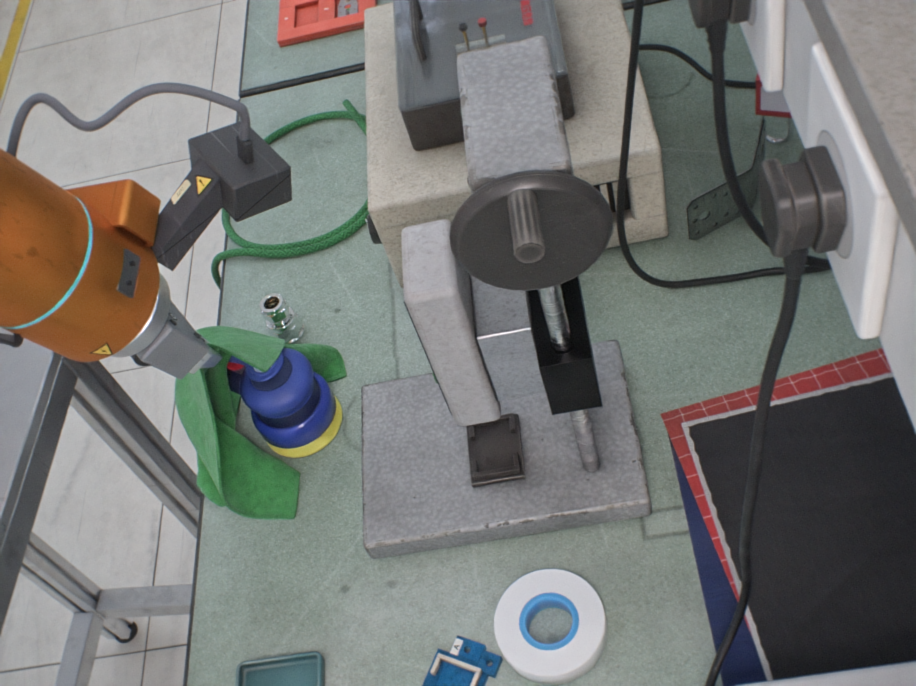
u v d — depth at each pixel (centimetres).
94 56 283.4
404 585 85.1
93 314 68.4
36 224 62.7
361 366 99.5
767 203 41.1
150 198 72.8
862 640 74.1
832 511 80.2
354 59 127.7
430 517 84.4
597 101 95.2
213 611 87.7
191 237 74.6
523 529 83.3
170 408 204.5
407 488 86.5
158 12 289.1
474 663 79.4
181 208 73.7
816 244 41.3
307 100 125.1
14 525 98.4
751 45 51.8
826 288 92.7
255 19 137.5
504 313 72.3
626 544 82.9
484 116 59.4
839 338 89.4
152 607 163.5
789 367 88.9
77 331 68.7
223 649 85.5
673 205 102.4
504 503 83.6
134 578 183.6
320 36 131.5
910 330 37.4
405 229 71.1
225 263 112.2
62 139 264.5
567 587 79.8
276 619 86.0
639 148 90.5
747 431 85.8
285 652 84.1
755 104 99.9
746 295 94.2
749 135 105.5
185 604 162.3
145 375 211.1
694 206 101.7
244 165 73.0
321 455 94.5
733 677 74.9
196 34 278.5
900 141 32.9
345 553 88.1
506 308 72.5
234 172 72.4
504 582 83.3
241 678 82.9
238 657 84.7
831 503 80.5
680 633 77.8
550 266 58.0
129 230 70.9
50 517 195.6
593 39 100.4
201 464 94.3
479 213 54.3
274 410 89.5
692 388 89.8
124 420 119.5
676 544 81.9
